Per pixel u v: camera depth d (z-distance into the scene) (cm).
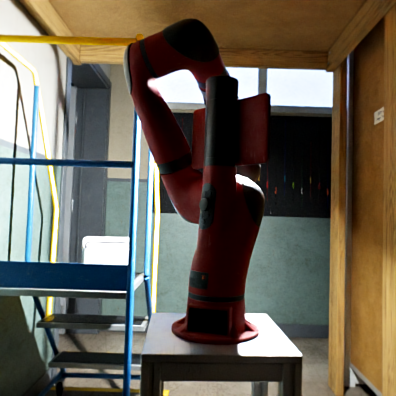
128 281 132.6
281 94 355.6
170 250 341.7
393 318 163.1
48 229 220.4
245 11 203.5
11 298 179.8
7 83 170.3
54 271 135.2
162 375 78.1
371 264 216.1
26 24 186.3
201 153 104.3
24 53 185.1
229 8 201.1
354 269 239.9
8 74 170.9
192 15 209.3
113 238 166.4
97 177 336.4
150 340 86.2
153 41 96.8
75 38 136.7
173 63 98.0
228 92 94.2
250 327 92.0
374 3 180.5
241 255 90.7
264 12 204.0
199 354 78.6
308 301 339.4
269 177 344.4
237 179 100.2
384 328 170.8
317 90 355.7
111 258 162.4
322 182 344.1
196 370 78.5
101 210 334.9
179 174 108.0
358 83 242.7
